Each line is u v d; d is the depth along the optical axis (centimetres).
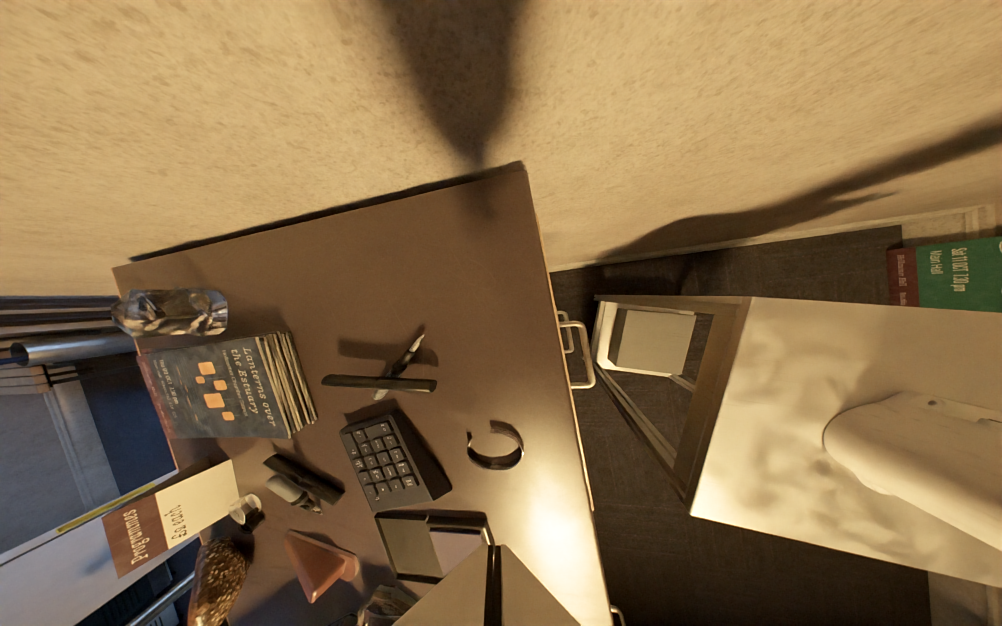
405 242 19.0
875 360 24.2
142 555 21.6
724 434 28.0
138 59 8.5
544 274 17.0
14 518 162.5
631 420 49.3
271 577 27.9
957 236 68.2
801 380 25.7
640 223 41.0
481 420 19.5
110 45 8.1
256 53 8.8
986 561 24.2
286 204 20.2
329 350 22.0
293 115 11.6
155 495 22.3
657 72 11.6
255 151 13.7
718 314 30.5
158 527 22.4
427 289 19.1
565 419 18.0
